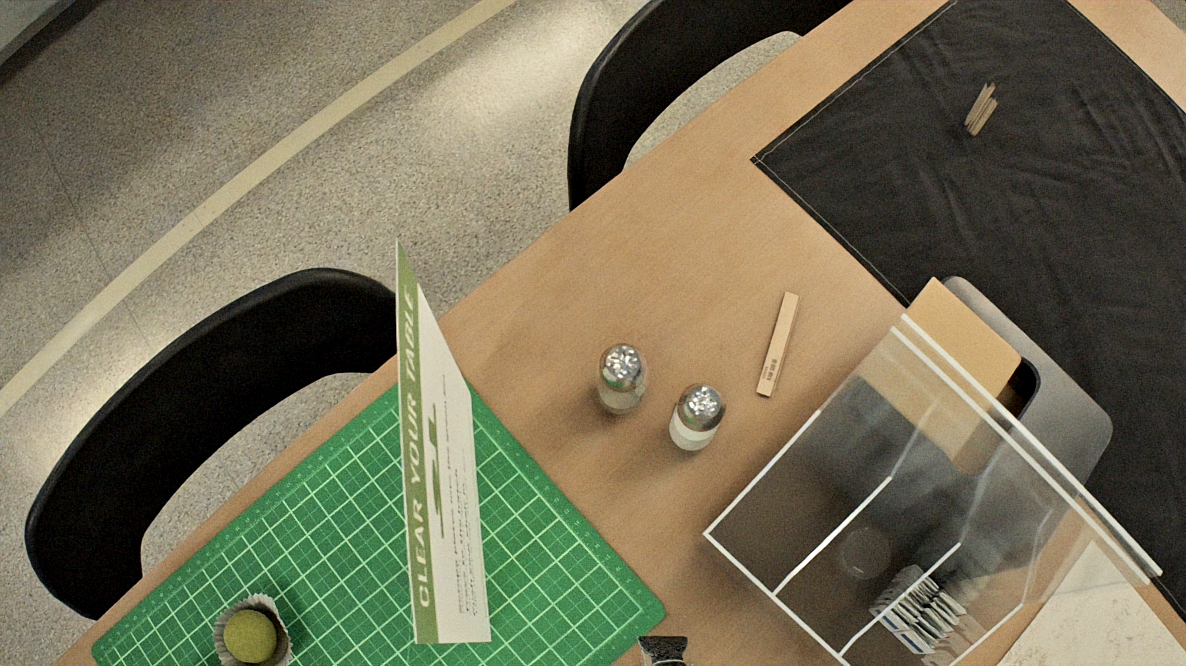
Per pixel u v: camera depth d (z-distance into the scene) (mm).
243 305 685
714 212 791
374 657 643
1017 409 621
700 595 673
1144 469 714
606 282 764
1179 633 657
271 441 1443
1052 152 834
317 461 698
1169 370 750
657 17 817
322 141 1658
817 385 736
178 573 657
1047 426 572
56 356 1479
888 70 859
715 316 756
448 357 605
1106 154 838
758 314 757
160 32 1770
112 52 1752
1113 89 873
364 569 668
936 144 828
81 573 690
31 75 1735
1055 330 761
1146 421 731
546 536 683
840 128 829
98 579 717
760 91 842
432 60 1732
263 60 1733
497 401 724
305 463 697
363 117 1679
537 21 1774
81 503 665
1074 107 858
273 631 630
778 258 777
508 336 744
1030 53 882
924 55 869
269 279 1550
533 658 649
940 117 840
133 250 1566
